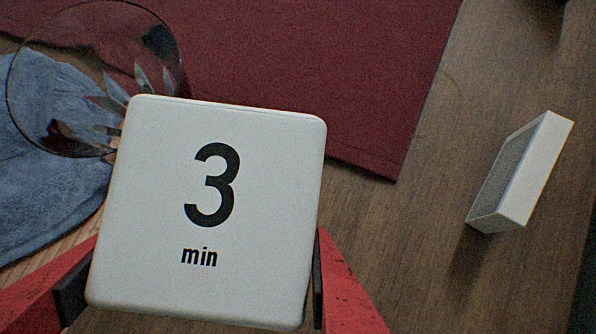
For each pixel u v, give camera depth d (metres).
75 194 0.322
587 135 0.323
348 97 0.338
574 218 0.304
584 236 0.300
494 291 0.292
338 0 0.367
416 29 0.354
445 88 0.341
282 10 0.367
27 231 0.315
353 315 0.078
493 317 0.287
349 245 0.307
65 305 0.089
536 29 0.353
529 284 0.293
